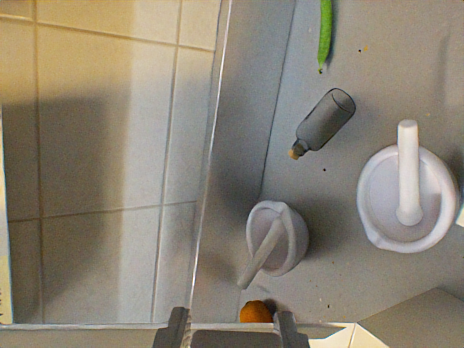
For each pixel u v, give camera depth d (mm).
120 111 454
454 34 360
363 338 335
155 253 561
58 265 481
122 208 503
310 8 492
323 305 522
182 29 460
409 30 393
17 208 428
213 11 474
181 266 600
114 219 502
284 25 515
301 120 523
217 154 531
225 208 576
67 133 429
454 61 362
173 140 509
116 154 471
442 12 366
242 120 533
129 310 573
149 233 542
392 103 415
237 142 543
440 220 334
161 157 508
